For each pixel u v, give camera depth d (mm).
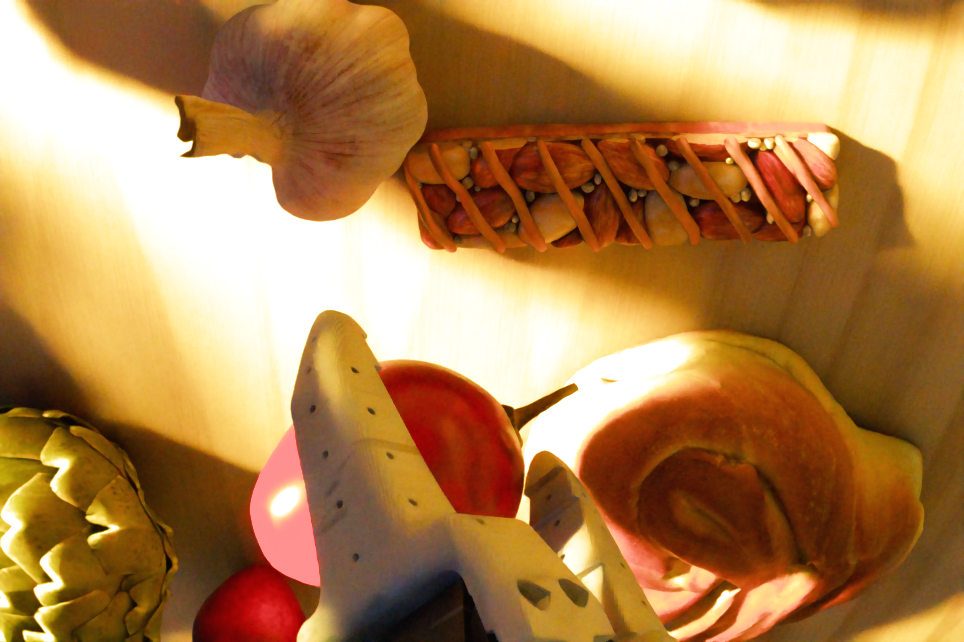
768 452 222
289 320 261
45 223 248
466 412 163
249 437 297
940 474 276
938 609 331
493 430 165
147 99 218
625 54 199
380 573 114
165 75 213
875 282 230
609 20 194
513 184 209
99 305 266
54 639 231
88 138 227
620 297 243
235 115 160
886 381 252
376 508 119
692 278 237
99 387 291
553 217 213
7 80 216
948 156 203
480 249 238
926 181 208
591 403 234
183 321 266
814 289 234
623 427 223
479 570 103
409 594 113
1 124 226
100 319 270
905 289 230
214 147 153
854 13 184
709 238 214
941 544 301
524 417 189
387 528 117
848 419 243
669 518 227
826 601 258
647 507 228
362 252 243
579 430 231
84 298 265
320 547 125
